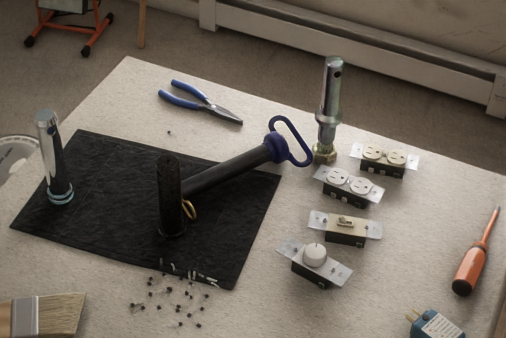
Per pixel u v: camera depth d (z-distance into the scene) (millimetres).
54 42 3010
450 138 2669
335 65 1118
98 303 1048
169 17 3144
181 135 1289
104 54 2960
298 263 1075
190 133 1293
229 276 1082
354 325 1033
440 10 2645
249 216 1162
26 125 2665
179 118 1319
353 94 2823
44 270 1085
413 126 2708
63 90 2803
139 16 2921
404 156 1222
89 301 1050
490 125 2723
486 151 2627
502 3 2524
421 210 1183
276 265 1103
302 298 1063
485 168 2568
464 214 1179
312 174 1232
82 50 2918
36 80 2841
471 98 2725
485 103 2712
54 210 1160
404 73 2784
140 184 1203
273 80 2868
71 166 1227
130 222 1148
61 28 3035
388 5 2723
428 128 2703
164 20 3128
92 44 2965
